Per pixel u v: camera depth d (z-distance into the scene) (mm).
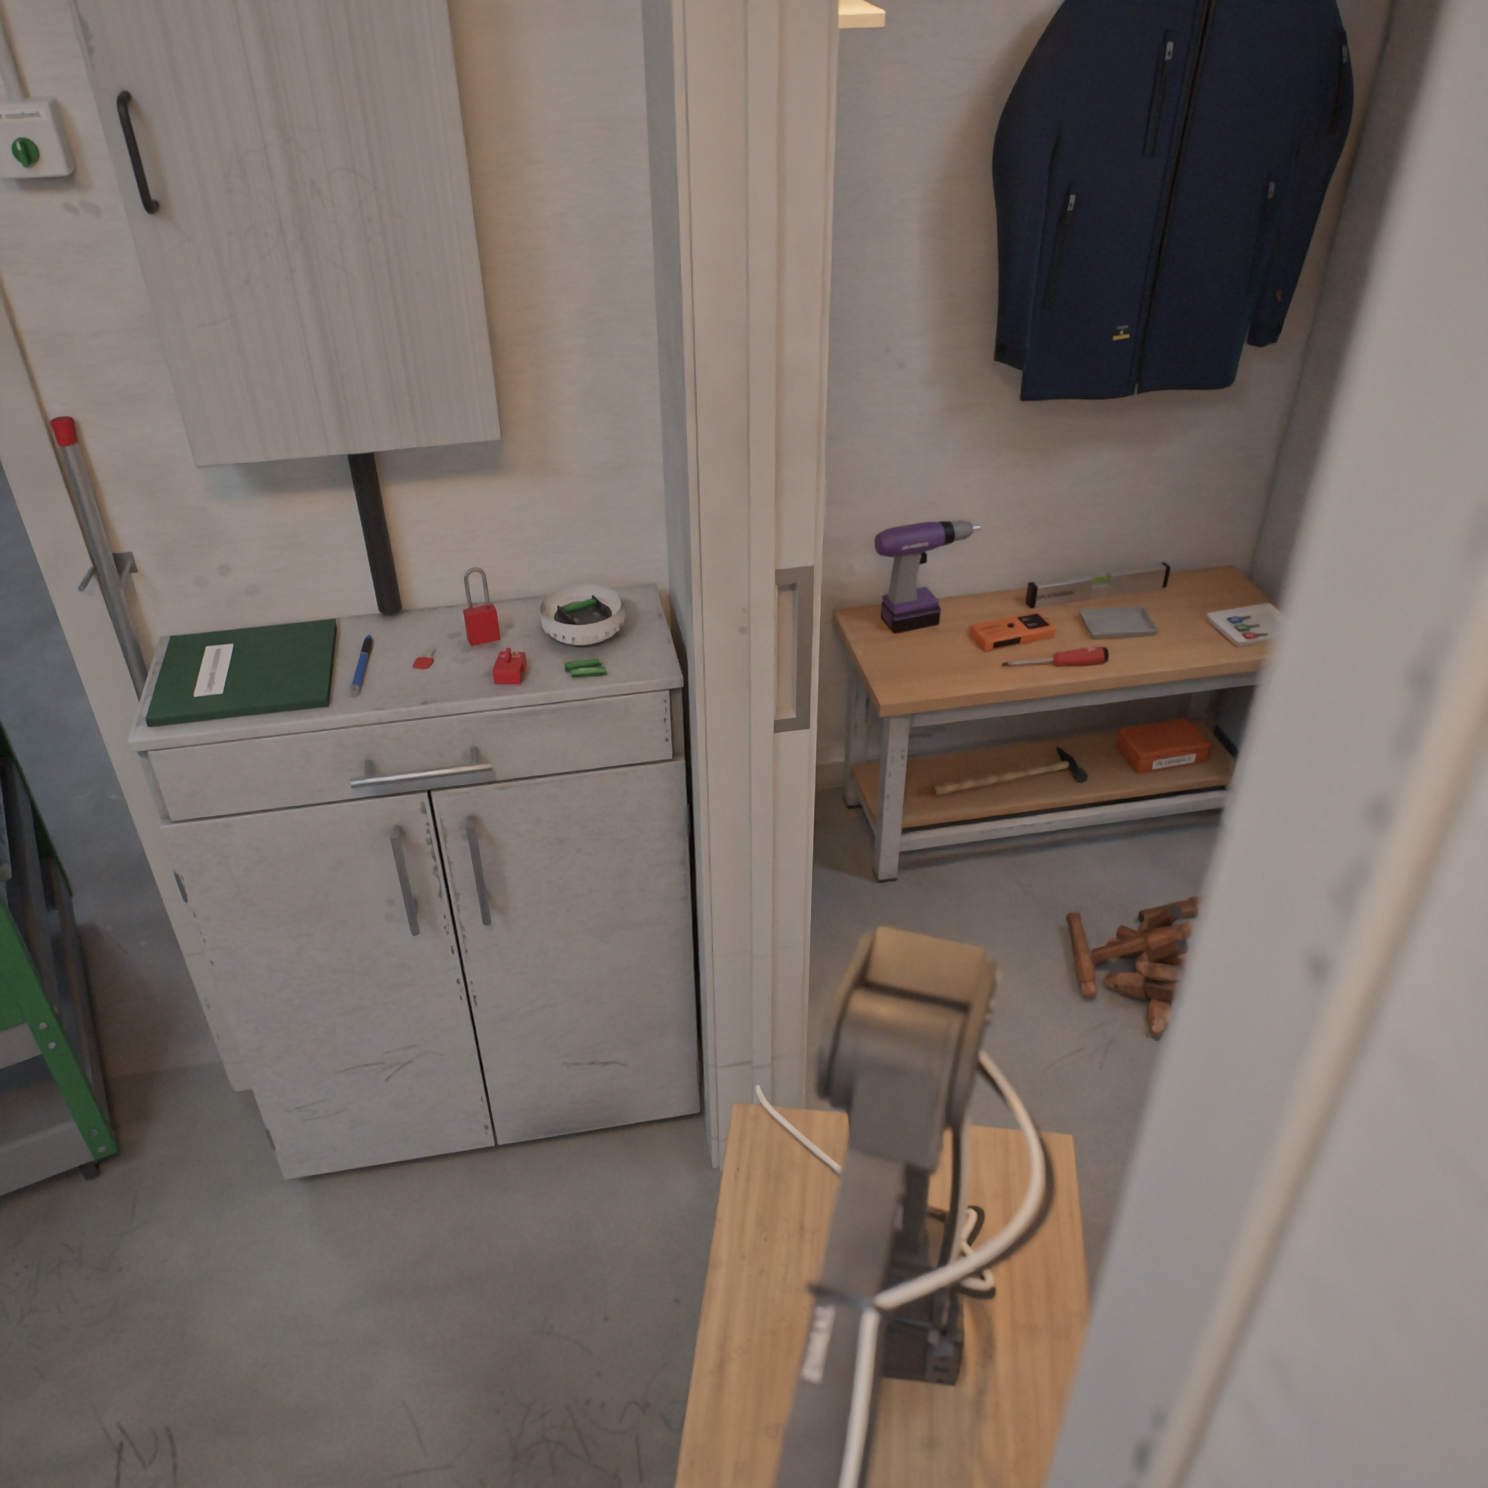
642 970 1886
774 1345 1147
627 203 1517
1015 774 2666
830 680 2711
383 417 1492
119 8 1222
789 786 1643
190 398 1441
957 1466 1062
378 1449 1743
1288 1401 399
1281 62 2042
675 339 1347
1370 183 2209
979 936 2491
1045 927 2507
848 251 2198
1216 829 2729
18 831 2172
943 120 2103
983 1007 735
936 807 2617
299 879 1678
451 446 1649
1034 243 2145
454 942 1789
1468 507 257
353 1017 1837
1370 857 301
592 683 1594
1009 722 2864
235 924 1702
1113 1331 492
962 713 2409
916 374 2349
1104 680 2375
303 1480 1713
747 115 1166
